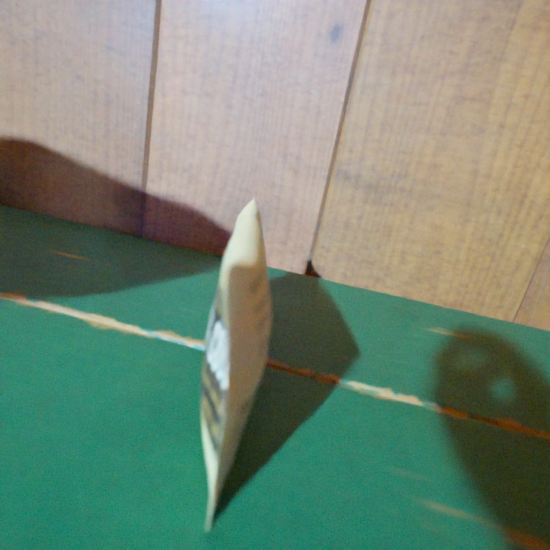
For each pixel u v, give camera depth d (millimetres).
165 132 295
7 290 160
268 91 274
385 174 276
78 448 88
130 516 74
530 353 212
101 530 71
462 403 142
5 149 322
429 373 162
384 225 287
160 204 313
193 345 148
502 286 284
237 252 83
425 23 246
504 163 261
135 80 288
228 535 74
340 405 126
